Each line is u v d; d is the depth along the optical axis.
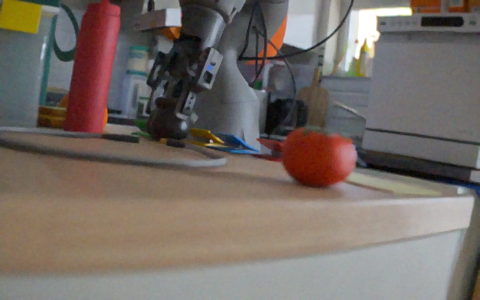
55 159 0.303
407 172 2.070
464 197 0.444
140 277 0.220
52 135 0.512
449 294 1.654
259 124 2.781
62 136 0.519
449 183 1.628
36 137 0.454
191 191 0.256
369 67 2.649
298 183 0.372
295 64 3.067
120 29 2.930
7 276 0.176
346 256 0.323
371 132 1.958
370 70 2.646
